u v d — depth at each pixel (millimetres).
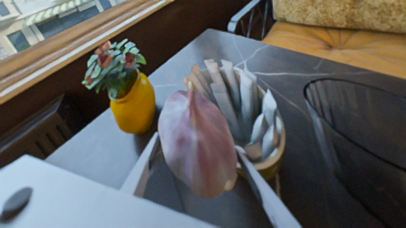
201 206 129
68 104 491
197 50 363
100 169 196
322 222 99
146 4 809
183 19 876
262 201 55
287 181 121
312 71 195
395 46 351
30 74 527
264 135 114
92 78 195
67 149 252
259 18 1384
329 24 454
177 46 833
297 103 169
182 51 390
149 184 157
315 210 104
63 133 426
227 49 315
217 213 121
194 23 922
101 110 593
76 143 256
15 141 367
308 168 123
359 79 164
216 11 1053
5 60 528
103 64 187
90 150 230
